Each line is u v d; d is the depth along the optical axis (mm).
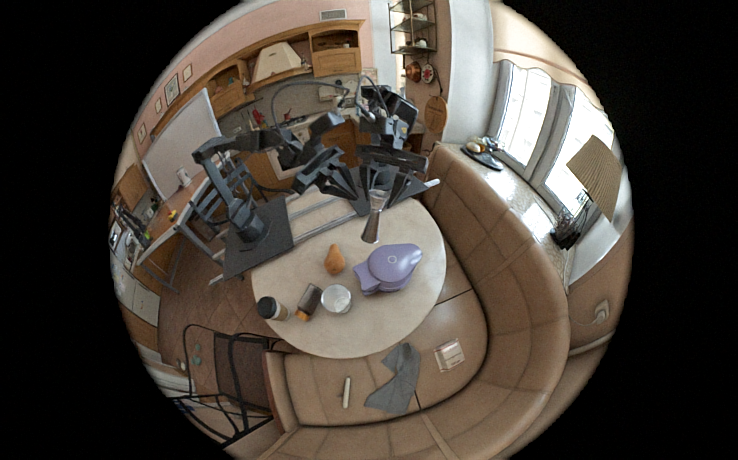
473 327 570
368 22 798
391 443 191
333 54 1015
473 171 644
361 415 361
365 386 455
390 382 454
